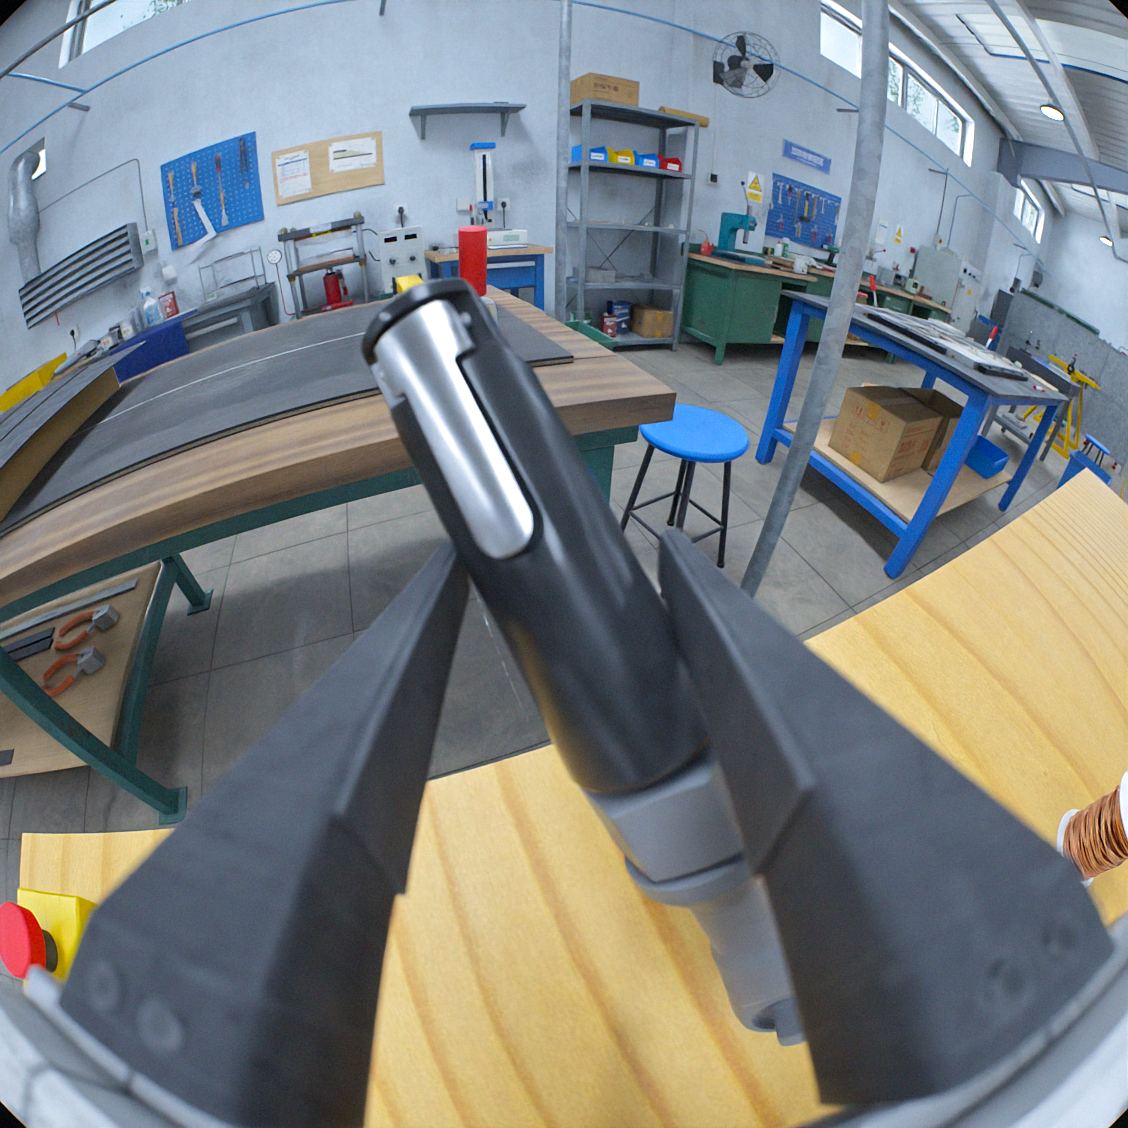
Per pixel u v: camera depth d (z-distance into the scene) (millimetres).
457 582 91
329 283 2020
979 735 215
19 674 381
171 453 417
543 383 519
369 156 1860
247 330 1784
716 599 68
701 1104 92
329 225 1701
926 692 245
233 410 478
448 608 83
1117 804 104
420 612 70
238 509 388
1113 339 3746
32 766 514
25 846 110
